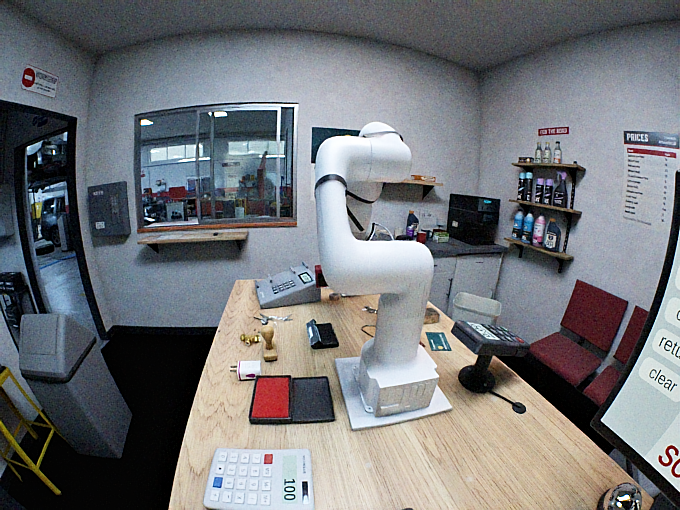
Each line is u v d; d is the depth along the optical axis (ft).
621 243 3.053
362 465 0.934
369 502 0.741
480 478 0.770
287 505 0.681
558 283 4.769
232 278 6.635
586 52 2.657
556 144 4.180
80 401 2.104
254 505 0.664
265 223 6.375
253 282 3.117
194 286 6.439
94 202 4.799
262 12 4.143
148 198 33.883
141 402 3.947
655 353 0.348
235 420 1.148
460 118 6.761
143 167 32.277
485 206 6.148
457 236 7.014
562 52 3.295
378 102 6.145
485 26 3.868
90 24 2.372
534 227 5.491
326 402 1.332
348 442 1.069
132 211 5.459
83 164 4.574
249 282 3.110
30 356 1.721
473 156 7.223
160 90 4.751
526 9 2.693
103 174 4.933
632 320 2.602
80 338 2.548
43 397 1.764
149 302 6.225
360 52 5.608
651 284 2.319
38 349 1.838
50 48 1.931
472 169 7.343
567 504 0.447
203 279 6.450
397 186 6.951
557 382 4.400
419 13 4.024
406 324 1.198
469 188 7.508
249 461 0.876
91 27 2.490
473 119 6.860
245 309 2.419
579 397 3.644
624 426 0.383
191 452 0.890
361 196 1.876
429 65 6.068
